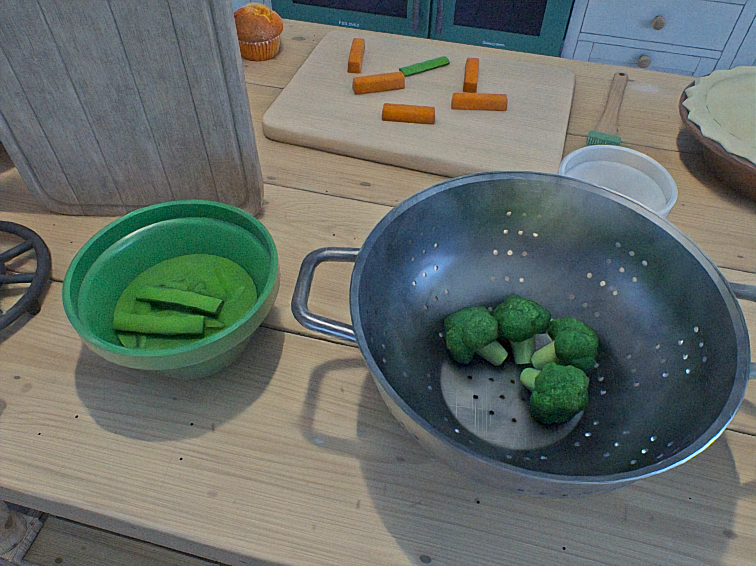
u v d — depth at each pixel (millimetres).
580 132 689
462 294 475
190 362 391
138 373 467
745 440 440
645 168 564
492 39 1959
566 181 439
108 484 410
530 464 389
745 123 579
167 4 423
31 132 507
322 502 404
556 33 1893
